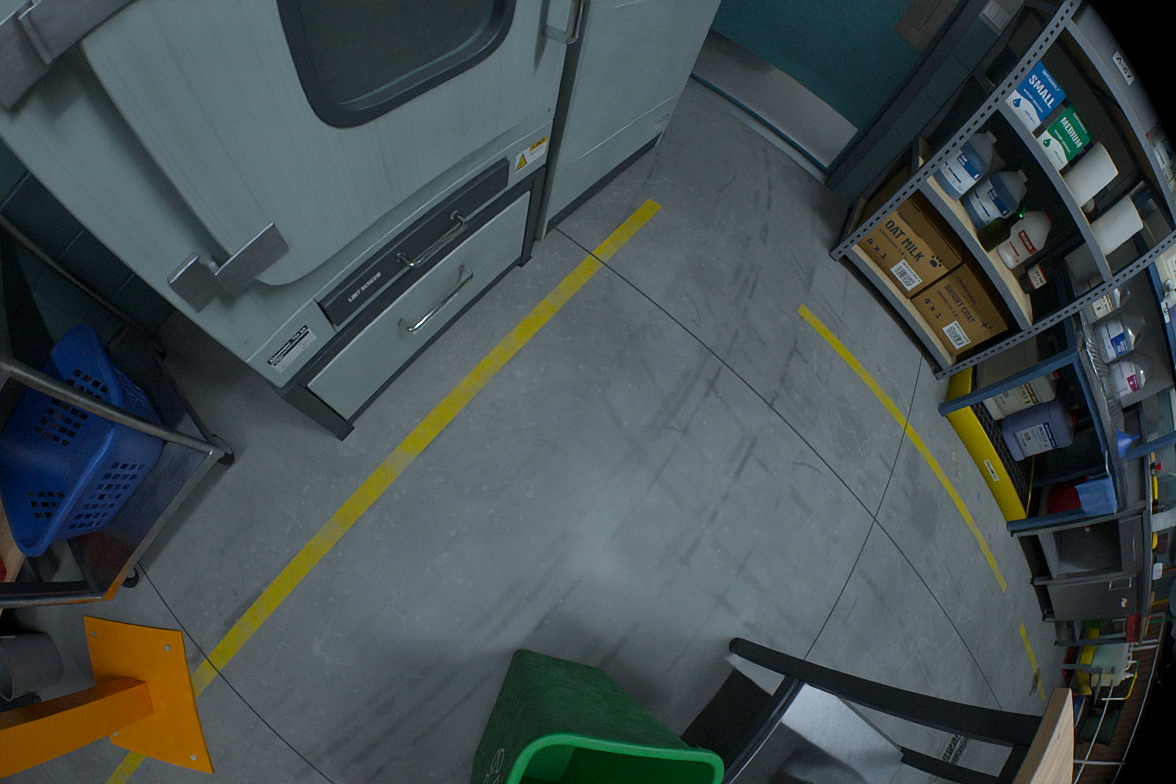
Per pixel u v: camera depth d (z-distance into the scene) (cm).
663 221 122.9
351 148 36.2
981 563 96.4
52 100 11.8
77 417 72.8
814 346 114.6
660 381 107.2
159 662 76.3
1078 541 69.4
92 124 16.1
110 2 9.0
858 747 54.3
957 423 108.7
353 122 33.4
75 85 12.7
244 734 74.8
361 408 96.1
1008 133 53.3
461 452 99.1
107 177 20.2
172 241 30.1
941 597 92.7
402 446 98.6
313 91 27.3
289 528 91.4
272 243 36.7
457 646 86.7
